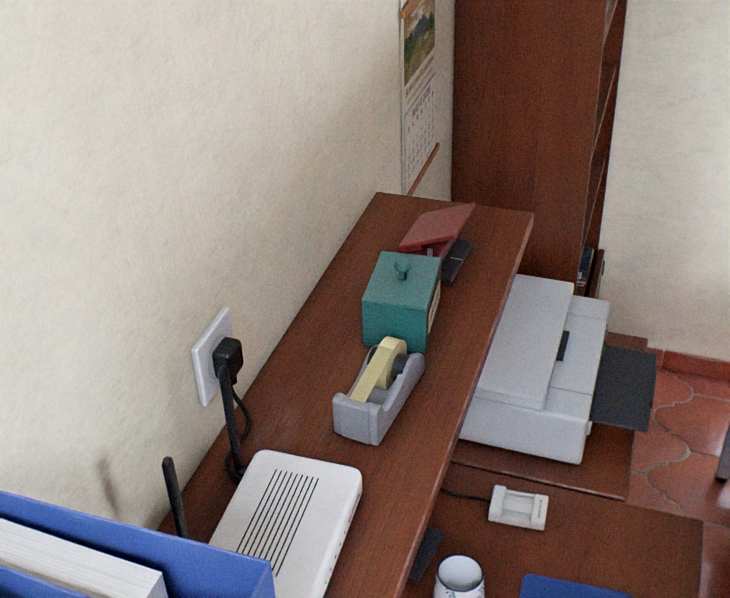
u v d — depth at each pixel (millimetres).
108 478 871
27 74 672
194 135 931
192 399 1019
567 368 1858
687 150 2691
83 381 806
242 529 923
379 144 1547
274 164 1136
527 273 2173
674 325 3016
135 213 847
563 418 1746
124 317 856
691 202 2770
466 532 1685
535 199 2062
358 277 1348
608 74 2558
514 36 1883
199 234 975
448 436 1060
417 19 1638
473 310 1260
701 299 2927
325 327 1253
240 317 1109
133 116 818
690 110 2625
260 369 1196
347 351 1206
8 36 646
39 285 726
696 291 2919
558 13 1822
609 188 2855
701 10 2469
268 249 1160
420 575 1597
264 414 1116
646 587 1549
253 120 1059
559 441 1779
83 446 821
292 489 964
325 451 1056
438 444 1051
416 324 1168
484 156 2056
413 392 1129
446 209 1367
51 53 695
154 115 852
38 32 676
